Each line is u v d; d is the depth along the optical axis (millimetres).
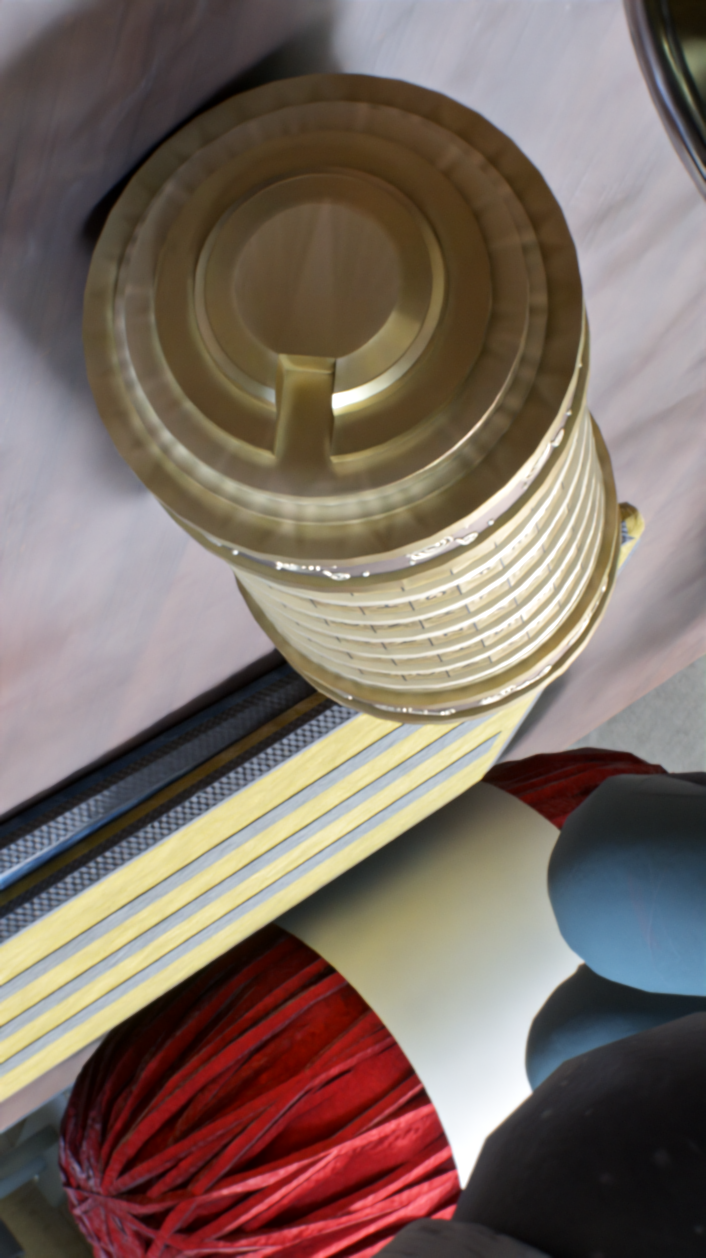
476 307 245
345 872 542
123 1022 537
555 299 250
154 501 336
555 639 319
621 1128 103
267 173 250
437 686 317
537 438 248
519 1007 529
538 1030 195
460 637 299
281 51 259
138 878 422
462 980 526
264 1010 520
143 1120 513
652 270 392
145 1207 512
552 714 617
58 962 431
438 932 530
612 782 183
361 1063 517
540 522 279
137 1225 516
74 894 406
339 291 244
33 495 309
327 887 539
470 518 249
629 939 179
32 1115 1706
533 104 311
